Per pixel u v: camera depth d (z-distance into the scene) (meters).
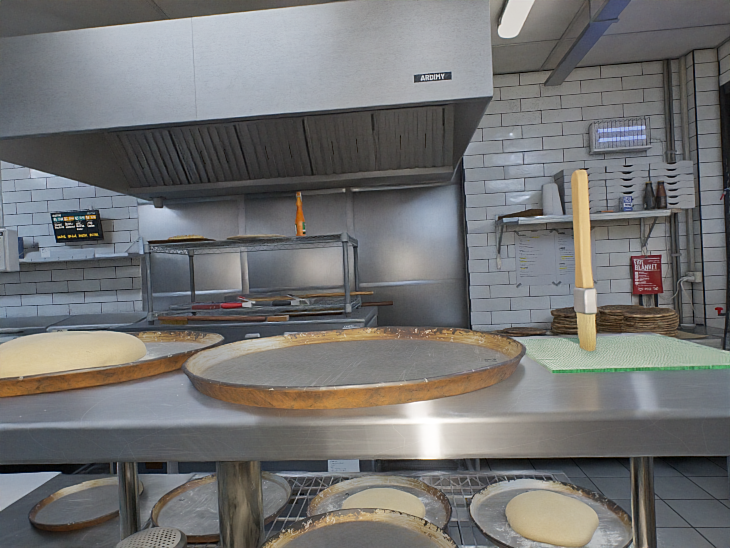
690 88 3.462
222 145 3.531
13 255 2.455
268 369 0.531
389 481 1.109
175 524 0.969
